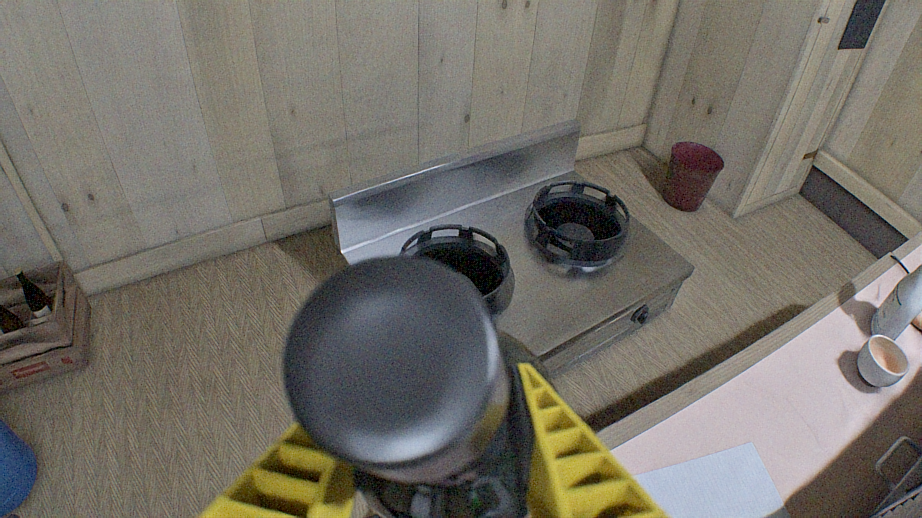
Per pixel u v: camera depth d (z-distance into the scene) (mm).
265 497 88
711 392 754
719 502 624
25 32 1105
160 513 1209
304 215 1996
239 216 1875
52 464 1254
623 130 2527
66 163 1407
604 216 1852
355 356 69
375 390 67
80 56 1233
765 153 2009
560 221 1917
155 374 1526
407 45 1737
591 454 98
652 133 2572
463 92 1977
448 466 80
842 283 1982
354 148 1921
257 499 89
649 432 704
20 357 1354
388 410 66
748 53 1904
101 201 1554
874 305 902
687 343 1728
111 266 1709
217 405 1470
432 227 1622
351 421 65
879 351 772
